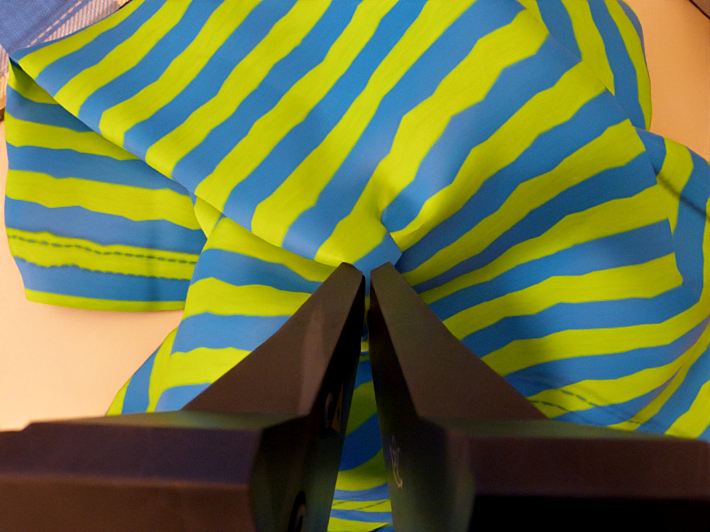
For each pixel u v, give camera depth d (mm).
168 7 152
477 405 75
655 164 139
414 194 124
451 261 135
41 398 173
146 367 169
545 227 139
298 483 72
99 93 144
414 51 126
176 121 140
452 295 153
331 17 140
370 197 127
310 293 133
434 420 68
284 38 143
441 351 87
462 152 121
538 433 55
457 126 120
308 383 80
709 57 168
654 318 138
